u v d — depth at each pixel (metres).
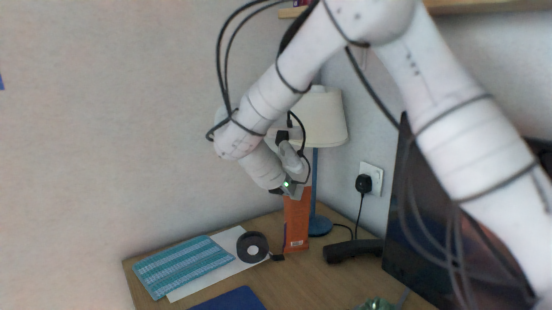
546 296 0.330
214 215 1.010
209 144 0.931
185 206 0.947
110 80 0.749
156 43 0.779
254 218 1.070
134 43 0.753
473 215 0.364
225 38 0.866
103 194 0.814
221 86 0.510
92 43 0.709
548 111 0.572
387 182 0.919
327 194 1.164
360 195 1.022
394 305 0.618
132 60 0.762
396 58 0.425
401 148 0.597
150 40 0.770
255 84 0.518
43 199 0.744
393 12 0.369
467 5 0.470
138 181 0.852
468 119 0.329
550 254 0.331
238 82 0.924
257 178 0.685
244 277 0.808
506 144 0.318
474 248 0.513
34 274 0.780
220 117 0.586
